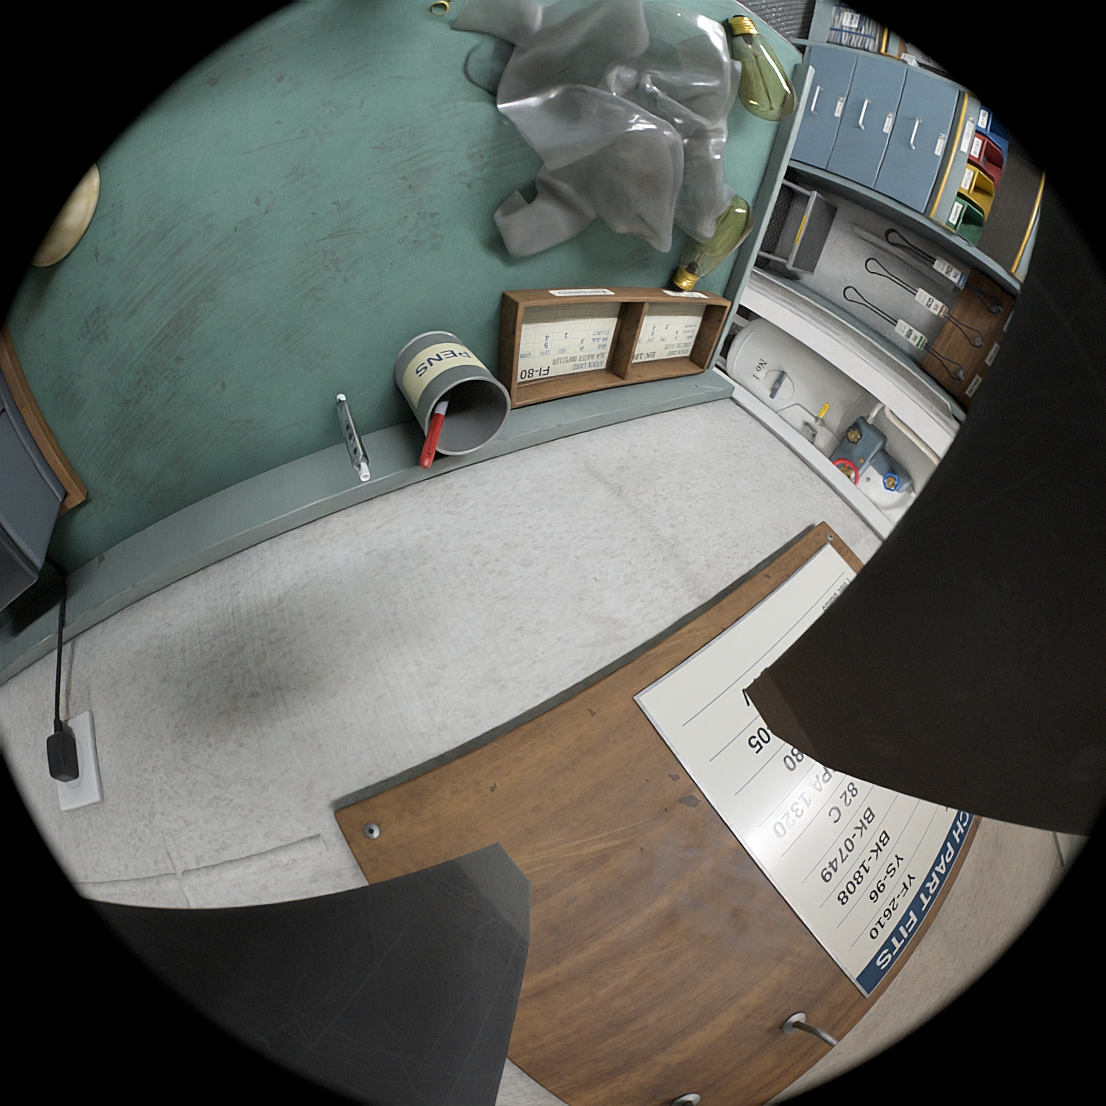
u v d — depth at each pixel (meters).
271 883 0.135
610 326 0.406
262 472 0.301
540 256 0.303
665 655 0.267
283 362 0.246
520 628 0.282
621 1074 0.073
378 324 0.275
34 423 0.088
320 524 0.308
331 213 0.182
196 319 0.171
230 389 0.228
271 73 0.065
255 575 0.266
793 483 0.446
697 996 0.116
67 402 0.115
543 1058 0.082
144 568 0.215
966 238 0.663
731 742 0.230
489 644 0.270
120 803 0.114
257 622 0.243
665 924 0.152
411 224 0.223
